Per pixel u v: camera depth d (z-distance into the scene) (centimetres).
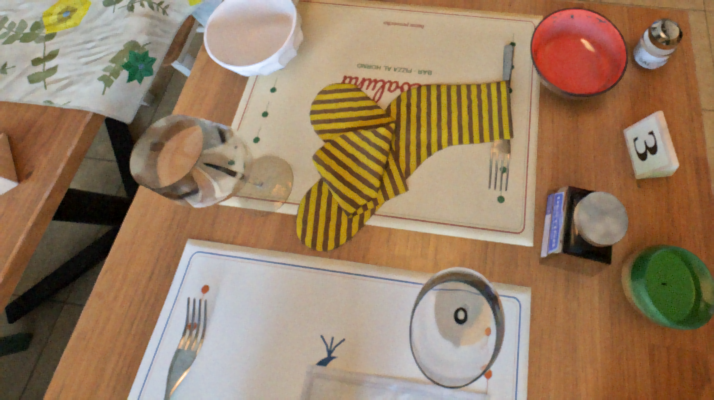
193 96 62.5
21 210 56.0
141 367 47.7
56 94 63.4
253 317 49.5
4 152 58.5
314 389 46.1
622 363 46.3
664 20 56.3
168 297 50.7
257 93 62.4
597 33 60.8
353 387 46.1
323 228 53.4
